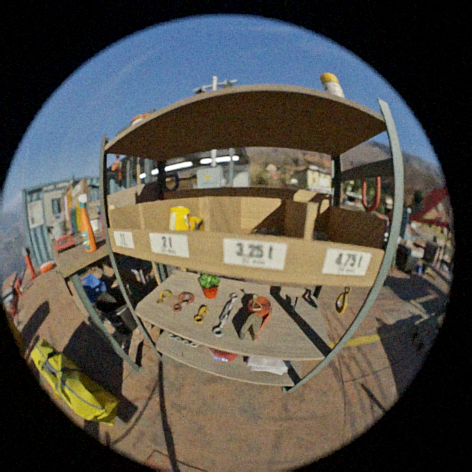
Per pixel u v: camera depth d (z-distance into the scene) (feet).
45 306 2.192
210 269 1.094
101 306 2.204
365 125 0.436
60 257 1.208
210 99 0.661
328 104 0.453
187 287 2.695
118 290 2.742
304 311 1.936
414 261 3.401
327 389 1.358
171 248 1.145
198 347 2.484
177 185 2.494
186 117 0.900
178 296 2.416
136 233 1.237
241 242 0.943
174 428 0.891
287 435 0.659
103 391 0.932
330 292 4.576
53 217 5.928
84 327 2.521
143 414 0.994
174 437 0.685
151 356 2.470
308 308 1.984
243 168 15.493
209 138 1.471
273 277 0.958
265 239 0.889
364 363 1.446
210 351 2.199
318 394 1.338
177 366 2.352
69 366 0.774
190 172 17.543
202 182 6.952
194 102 0.681
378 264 0.642
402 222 5.485
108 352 2.140
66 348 1.446
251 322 1.640
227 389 1.890
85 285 3.495
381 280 0.642
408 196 99.001
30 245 3.614
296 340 1.451
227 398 1.684
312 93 0.417
